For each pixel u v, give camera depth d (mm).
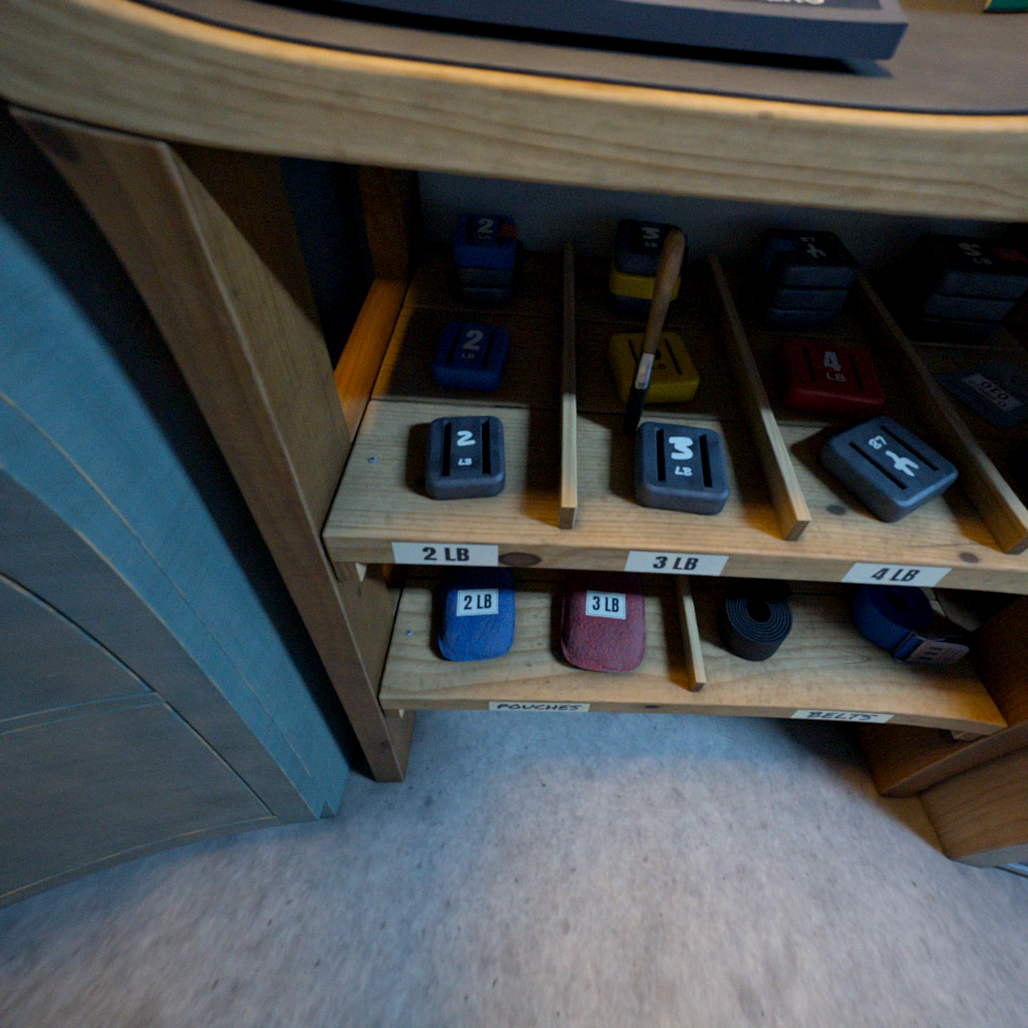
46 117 225
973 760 771
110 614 370
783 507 453
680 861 821
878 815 891
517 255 613
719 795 878
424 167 234
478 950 752
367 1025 724
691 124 224
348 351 555
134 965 755
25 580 336
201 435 403
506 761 877
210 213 257
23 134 280
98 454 315
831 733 957
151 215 246
